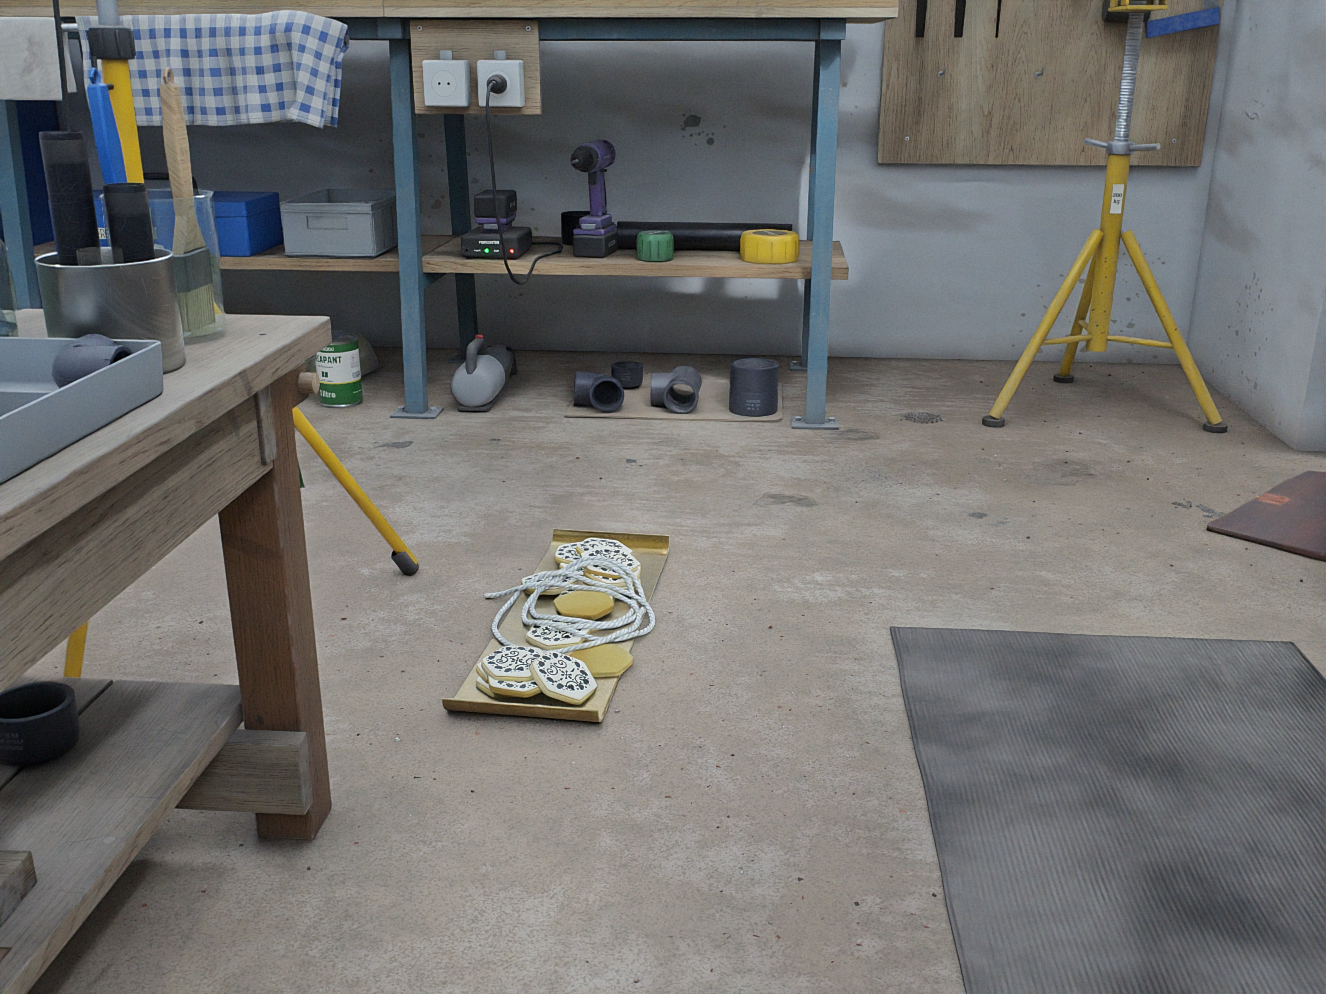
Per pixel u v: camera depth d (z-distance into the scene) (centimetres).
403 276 270.4
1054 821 132.0
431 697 157.7
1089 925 116.3
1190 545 206.8
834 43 250.8
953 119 308.0
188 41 245.9
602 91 316.1
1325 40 248.2
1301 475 237.6
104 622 178.0
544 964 111.7
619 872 124.2
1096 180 313.2
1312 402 252.7
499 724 151.4
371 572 195.2
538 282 333.8
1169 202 313.5
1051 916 117.5
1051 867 124.6
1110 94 303.0
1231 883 122.3
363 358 309.7
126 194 97.8
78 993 108.1
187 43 246.1
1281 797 136.4
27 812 107.5
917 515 219.8
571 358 330.8
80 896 96.9
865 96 311.2
